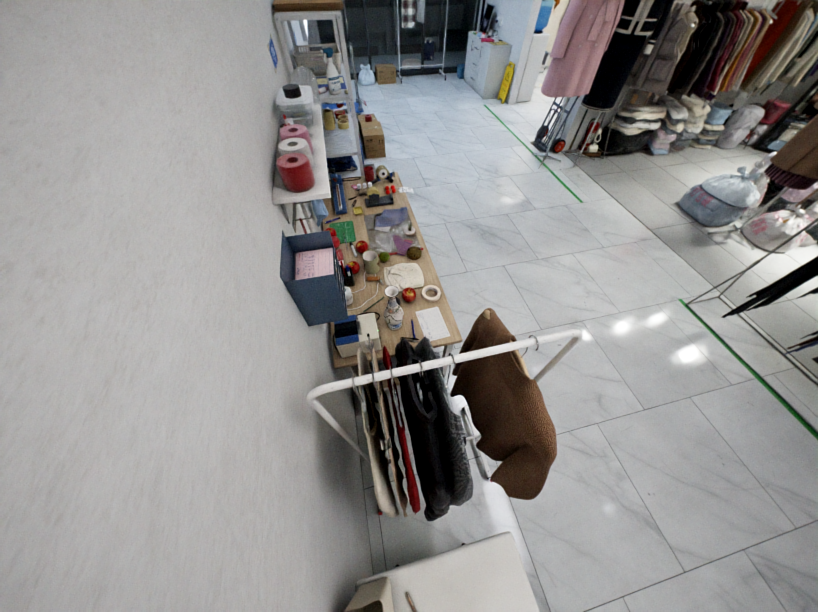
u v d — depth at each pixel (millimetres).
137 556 277
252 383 579
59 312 250
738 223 3332
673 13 3119
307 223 1406
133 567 271
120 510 269
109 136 340
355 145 2462
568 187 3754
